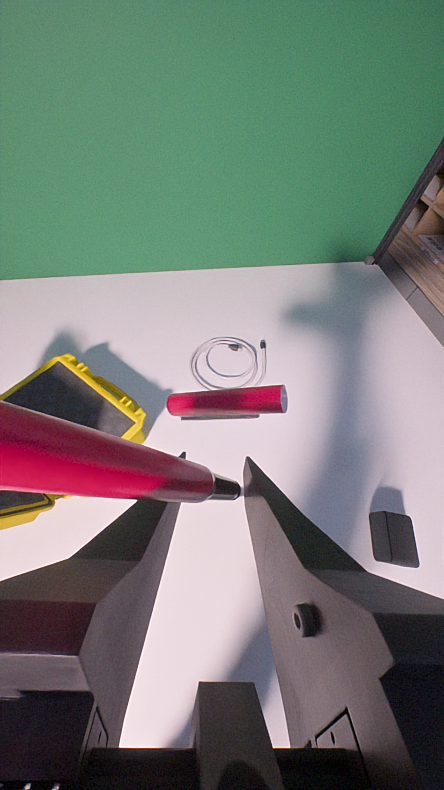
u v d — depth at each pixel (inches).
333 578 2.18
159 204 20.75
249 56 15.01
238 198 21.38
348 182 21.77
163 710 10.89
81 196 19.39
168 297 23.99
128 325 21.90
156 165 18.59
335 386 20.03
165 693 11.15
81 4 12.65
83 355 20.02
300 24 14.33
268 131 18.05
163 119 16.64
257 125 17.68
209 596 12.96
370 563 14.13
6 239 20.95
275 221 23.53
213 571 13.50
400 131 19.34
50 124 15.95
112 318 22.19
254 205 22.06
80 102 15.39
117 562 2.23
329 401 19.30
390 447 17.72
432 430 18.60
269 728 10.82
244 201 21.65
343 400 19.42
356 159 20.43
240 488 4.35
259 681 11.52
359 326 23.64
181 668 11.58
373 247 27.72
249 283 25.78
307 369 20.71
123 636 2.12
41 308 22.27
